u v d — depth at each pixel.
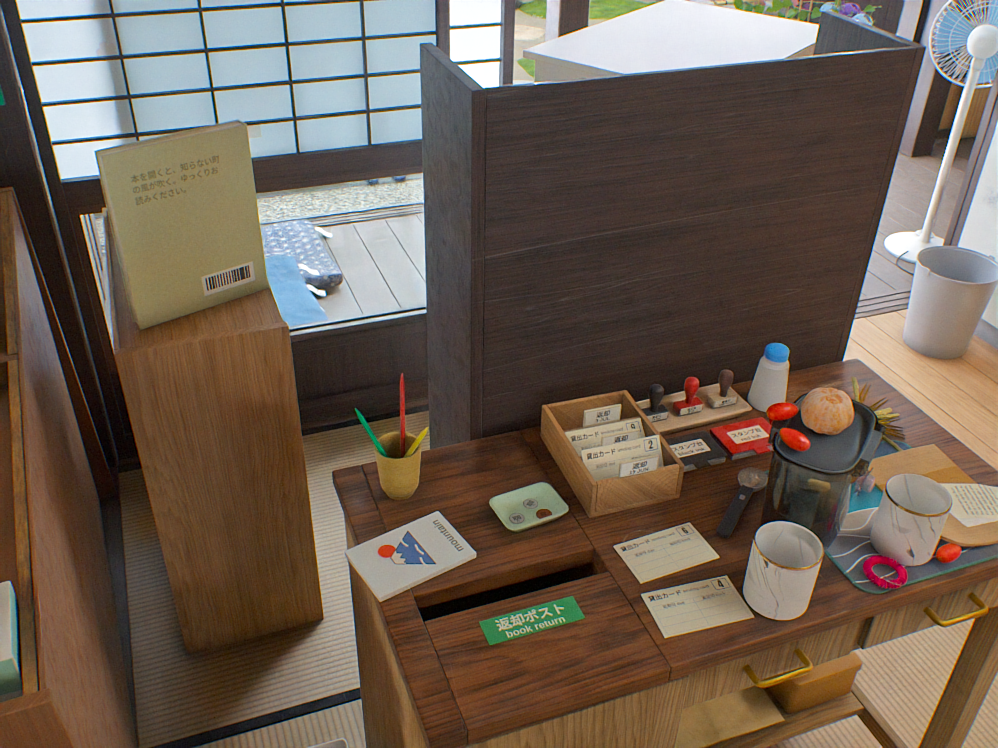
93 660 1.471
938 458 1.485
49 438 1.595
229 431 1.809
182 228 1.702
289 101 2.289
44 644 1.034
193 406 1.753
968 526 1.357
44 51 2.047
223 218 1.746
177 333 1.732
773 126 1.422
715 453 1.474
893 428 1.562
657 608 1.230
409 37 2.309
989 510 1.390
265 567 2.024
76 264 2.292
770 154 1.448
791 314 1.649
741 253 1.533
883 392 1.648
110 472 2.574
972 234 3.192
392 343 2.751
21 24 1.987
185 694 1.998
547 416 1.473
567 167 1.333
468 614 1.217
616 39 2.015
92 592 1.711
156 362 1.679
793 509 1.264
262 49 2.203
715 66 1.335
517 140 1.283
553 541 1.329
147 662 2.063
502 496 1.380
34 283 2.039
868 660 2.107
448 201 1.411
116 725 1.584
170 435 1.768
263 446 1.856
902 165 4.551
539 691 1.122
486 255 1.364
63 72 2.082
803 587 1.185
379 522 1.354
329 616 2.180
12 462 1.276
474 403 1.503
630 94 1.307
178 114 2.214
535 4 6.972
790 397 1.630
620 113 1.317
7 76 1.997
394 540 1.313
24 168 2.105
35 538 1.156
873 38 1.517
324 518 2.449
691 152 1.394
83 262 2.302
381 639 1.346
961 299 2.985
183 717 1.951
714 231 1.489
